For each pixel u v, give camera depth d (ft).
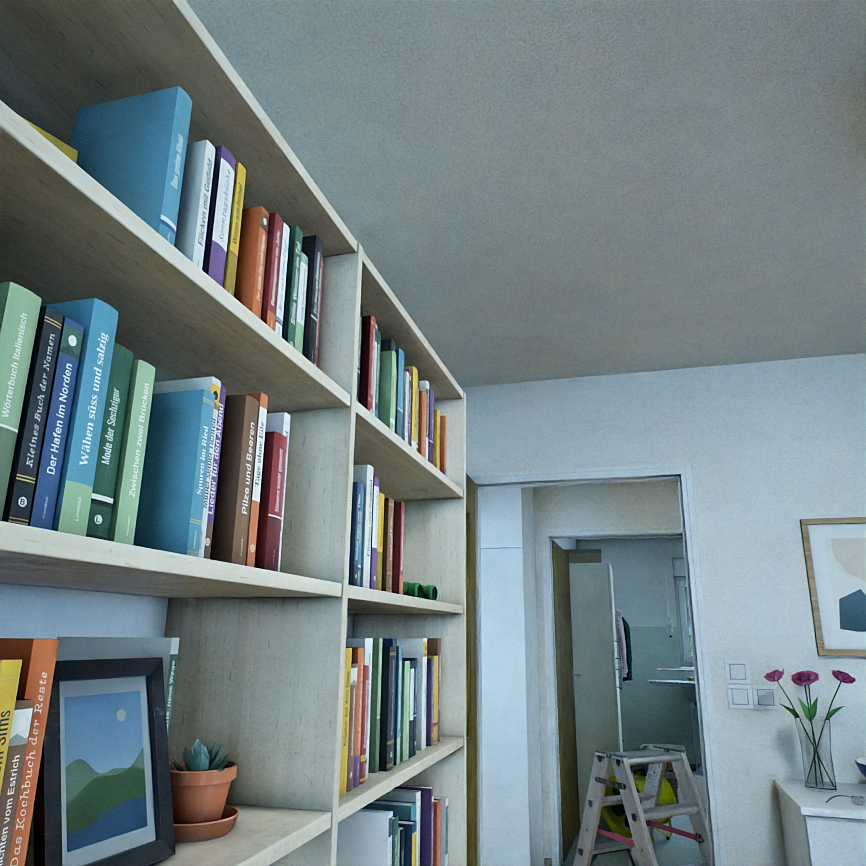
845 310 7.985
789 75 4.665
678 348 9.075
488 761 12.618
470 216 6.266
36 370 1.848
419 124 5.144
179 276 2.366
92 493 2.040
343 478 3.600
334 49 4.493
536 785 13.242
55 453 1.892
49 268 2.322
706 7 4.168
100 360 2.055
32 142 1.759
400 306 4.679
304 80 4.746
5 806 1.678
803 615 8.546
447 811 5.278
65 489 1.905
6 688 1.688
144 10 2.427
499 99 4.898
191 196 2.641
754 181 5.749
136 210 2.454
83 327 2.024
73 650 2.843
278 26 4.327
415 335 5.033
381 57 4.551
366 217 6.295
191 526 2.447
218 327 2.757
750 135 5.224
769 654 8.532
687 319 8.248
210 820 2.766
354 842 4.218
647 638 25.423
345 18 4.266
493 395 10.398
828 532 8.681
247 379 3.317
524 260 6.989
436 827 5.045
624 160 5.511
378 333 4.600
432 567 6.013
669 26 4.300
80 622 3.096
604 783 11.393
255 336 2.837
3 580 2.541
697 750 24.052
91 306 2.055
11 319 1.789
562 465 9.839
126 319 2.695
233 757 3.361
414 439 5.223
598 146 5.357
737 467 9.209
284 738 3.319
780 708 8.350
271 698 3.389
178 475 2.506
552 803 13.797
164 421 2.586
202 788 2.749
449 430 6.309
